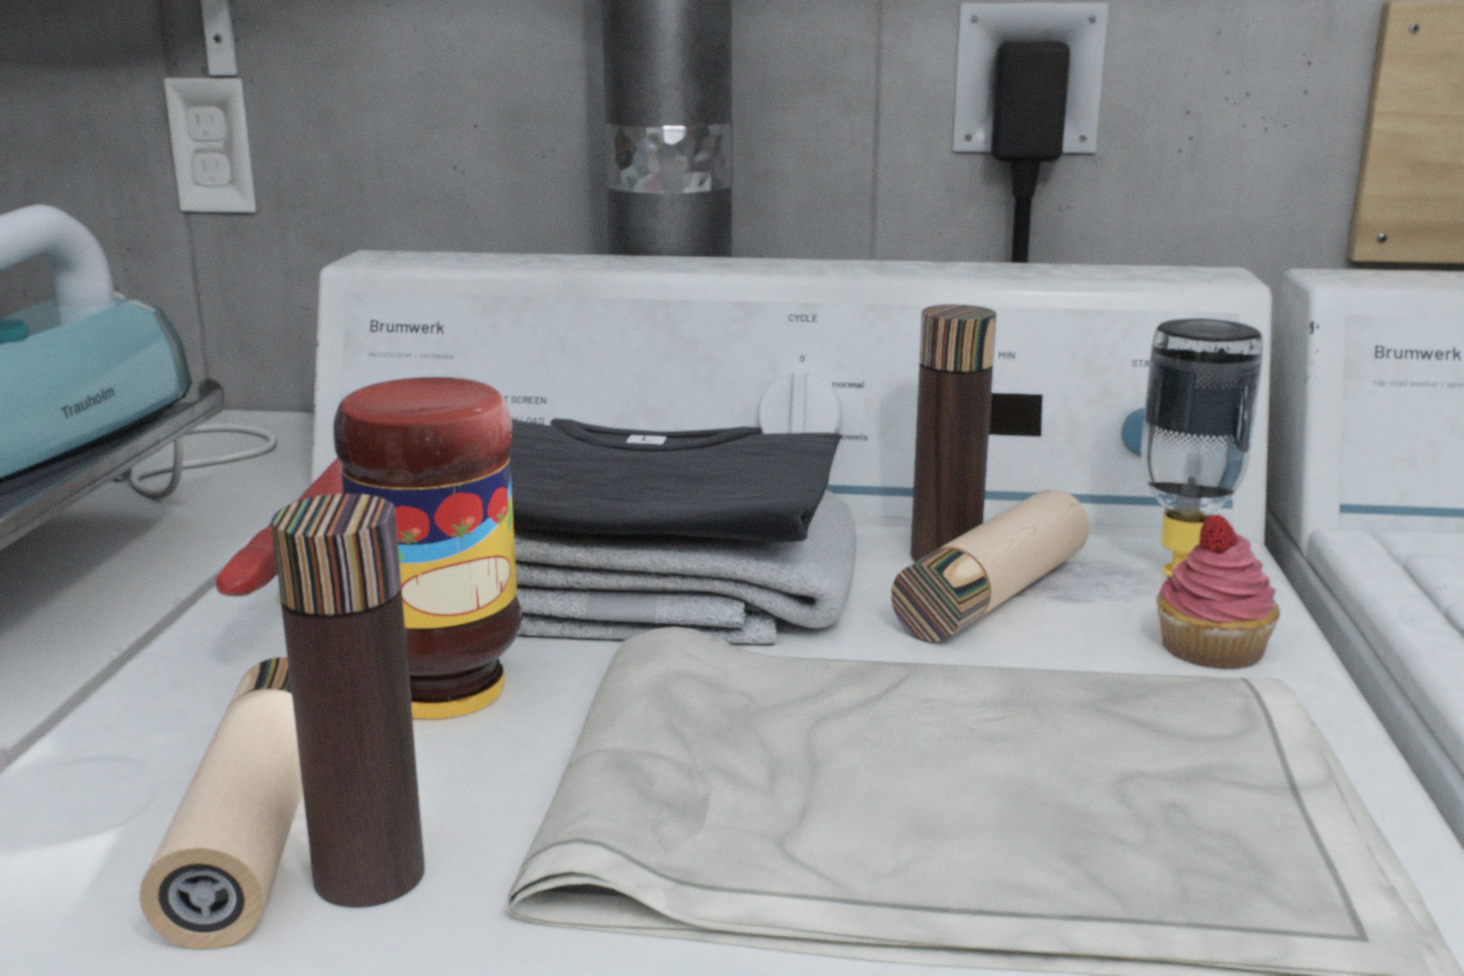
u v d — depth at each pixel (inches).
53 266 36.62
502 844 24.45
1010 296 39.05
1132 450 38.38
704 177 43.19
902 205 46.67
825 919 21.96
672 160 42.70
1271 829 24.31
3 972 21.30
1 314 51.77
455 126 47.54
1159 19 43.87
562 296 40.45
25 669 32.06
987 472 39.00
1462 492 37.61
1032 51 43.22
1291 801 25.14
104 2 47.56
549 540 31.83
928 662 31.01
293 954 21.68
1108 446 38.66
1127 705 28.60
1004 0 44.22
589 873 21.95
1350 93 43.93
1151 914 22.06
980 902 22.35
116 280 50.80
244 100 48.10
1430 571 34.69
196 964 21.46
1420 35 42.51
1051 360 38.88
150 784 26.32
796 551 32.40
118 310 36.78
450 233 48.78
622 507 31.74
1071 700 28.83
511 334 40.58
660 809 24.34
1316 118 44.28
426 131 47.71
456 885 23.34
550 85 46.73
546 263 41.75
